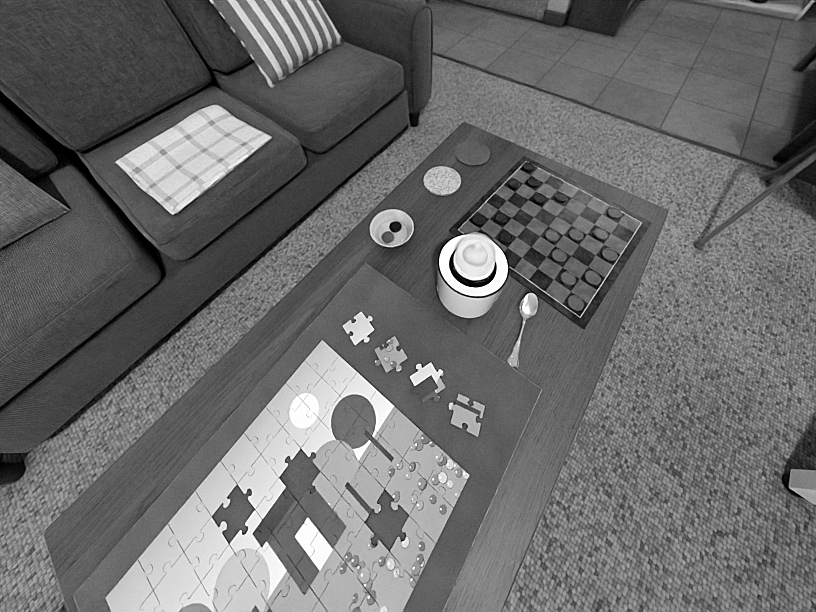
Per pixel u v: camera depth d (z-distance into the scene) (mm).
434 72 1930
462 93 1785
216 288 1055
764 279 1061
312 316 652
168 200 869
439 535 445
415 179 853
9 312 724
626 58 1875
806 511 740
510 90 1771
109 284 771
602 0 1949
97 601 432
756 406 862
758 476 780
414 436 514
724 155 1387
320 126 1067
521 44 2051
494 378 556
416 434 515
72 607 436
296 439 522
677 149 1427
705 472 791
